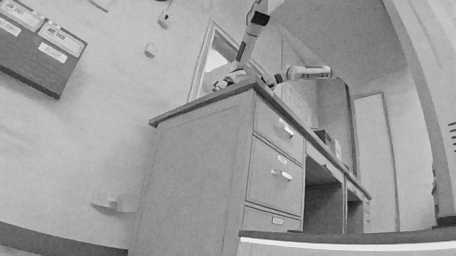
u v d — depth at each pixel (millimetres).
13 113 735
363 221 1849
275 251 363
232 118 790
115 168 1052
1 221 626
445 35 312
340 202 1405
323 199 1491
